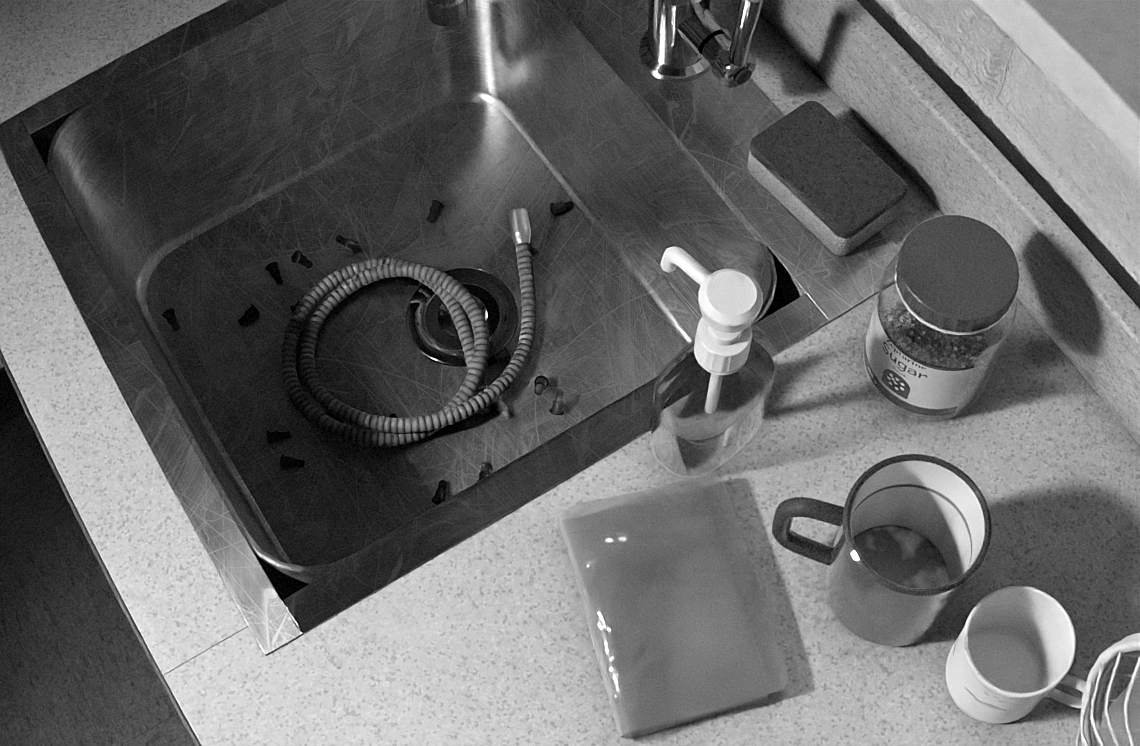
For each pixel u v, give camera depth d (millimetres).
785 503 848
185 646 893
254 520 1099
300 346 1199
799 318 988
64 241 1027
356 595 906
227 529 927
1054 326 966
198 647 893
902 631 857
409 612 902
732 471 941
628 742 864
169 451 951
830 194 996
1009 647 881
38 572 1873
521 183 1266
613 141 1145
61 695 1797
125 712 1788
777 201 1030
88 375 979
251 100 1179
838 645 888
